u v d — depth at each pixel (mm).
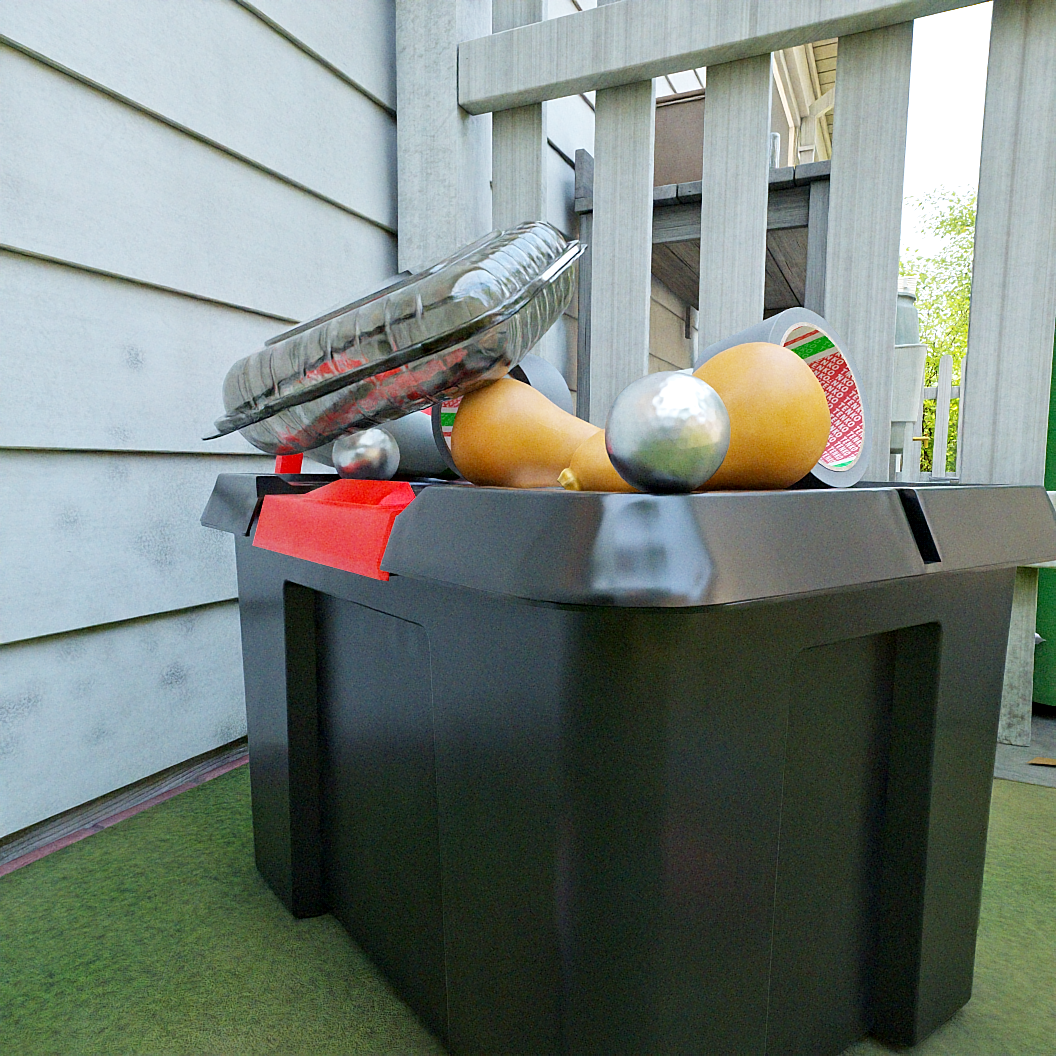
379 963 465
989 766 440
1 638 595
